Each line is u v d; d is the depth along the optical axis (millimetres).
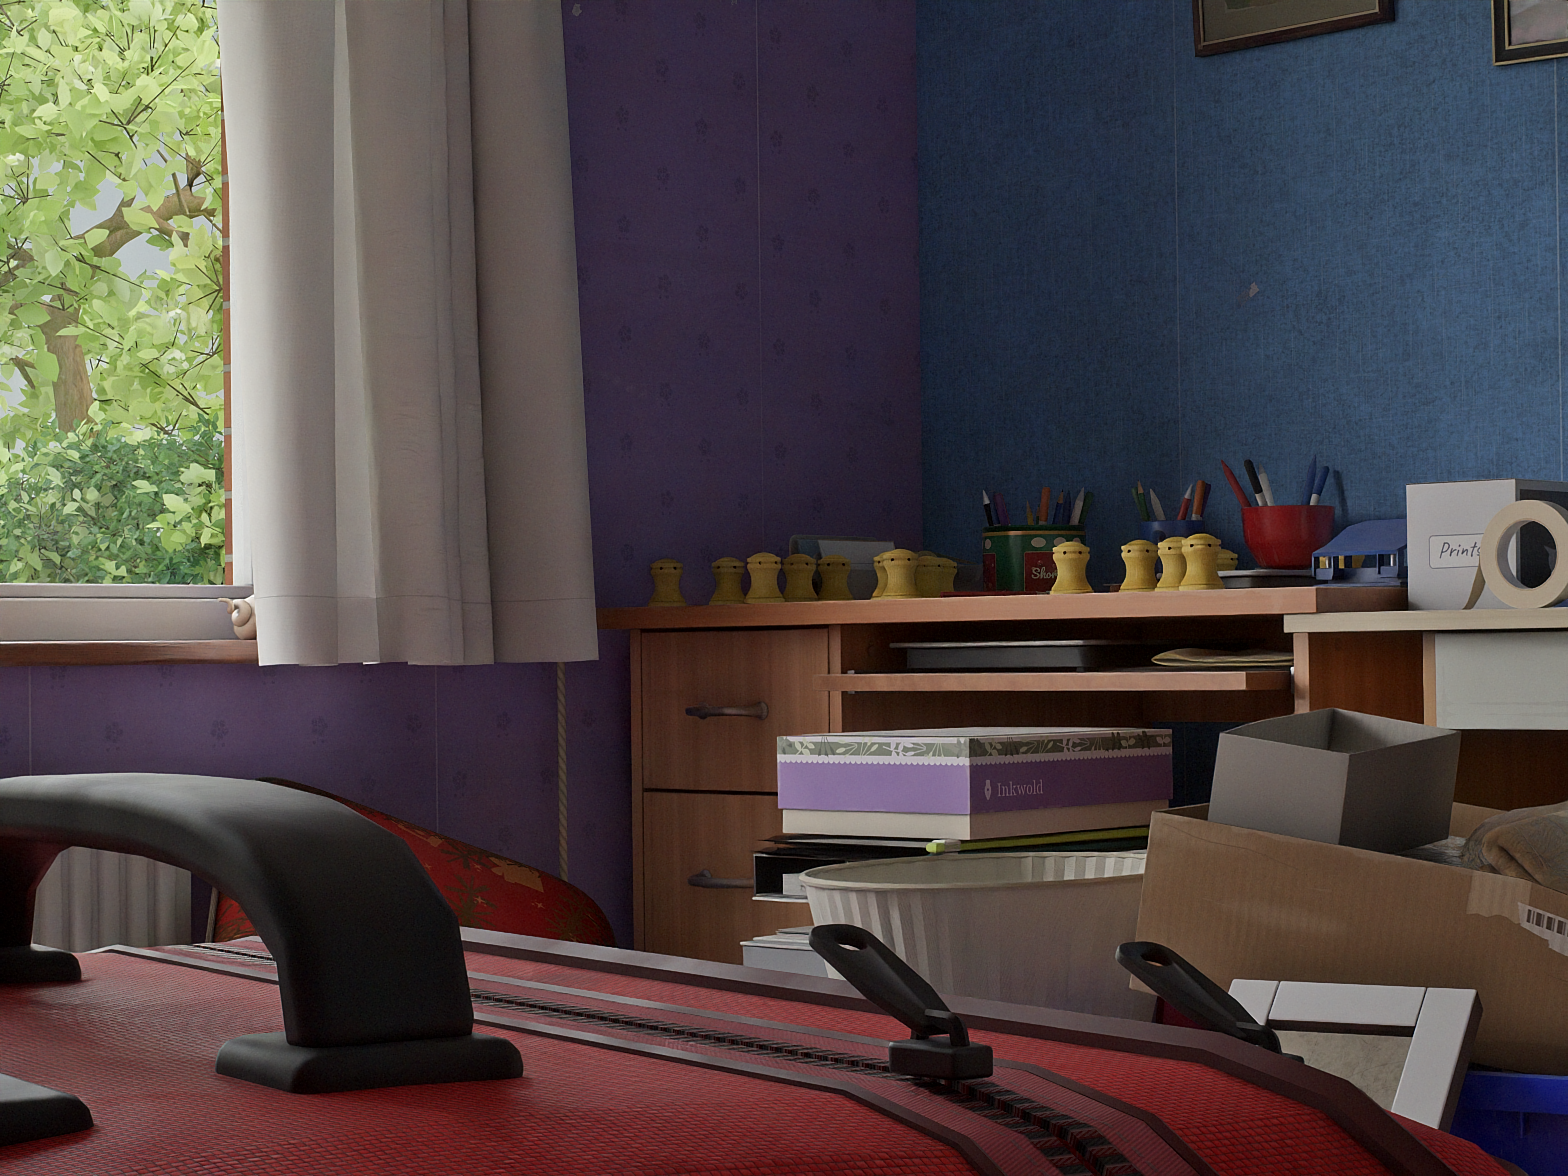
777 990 552
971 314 4105
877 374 4108
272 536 3247
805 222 4018
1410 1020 2163
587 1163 377
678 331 3855
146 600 3454
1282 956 2269
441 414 3458
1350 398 3687
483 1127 389
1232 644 3460
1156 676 3083
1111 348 3940
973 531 4101
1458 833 2642
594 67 3766
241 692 3383
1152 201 3895
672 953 3659
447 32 3484
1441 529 3023
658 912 3676
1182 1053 462
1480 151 3563
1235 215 3805
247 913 441
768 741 3548
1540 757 3041
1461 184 3581
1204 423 3837
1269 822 2298
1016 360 4050
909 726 3546
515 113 3500
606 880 3752
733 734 3588
